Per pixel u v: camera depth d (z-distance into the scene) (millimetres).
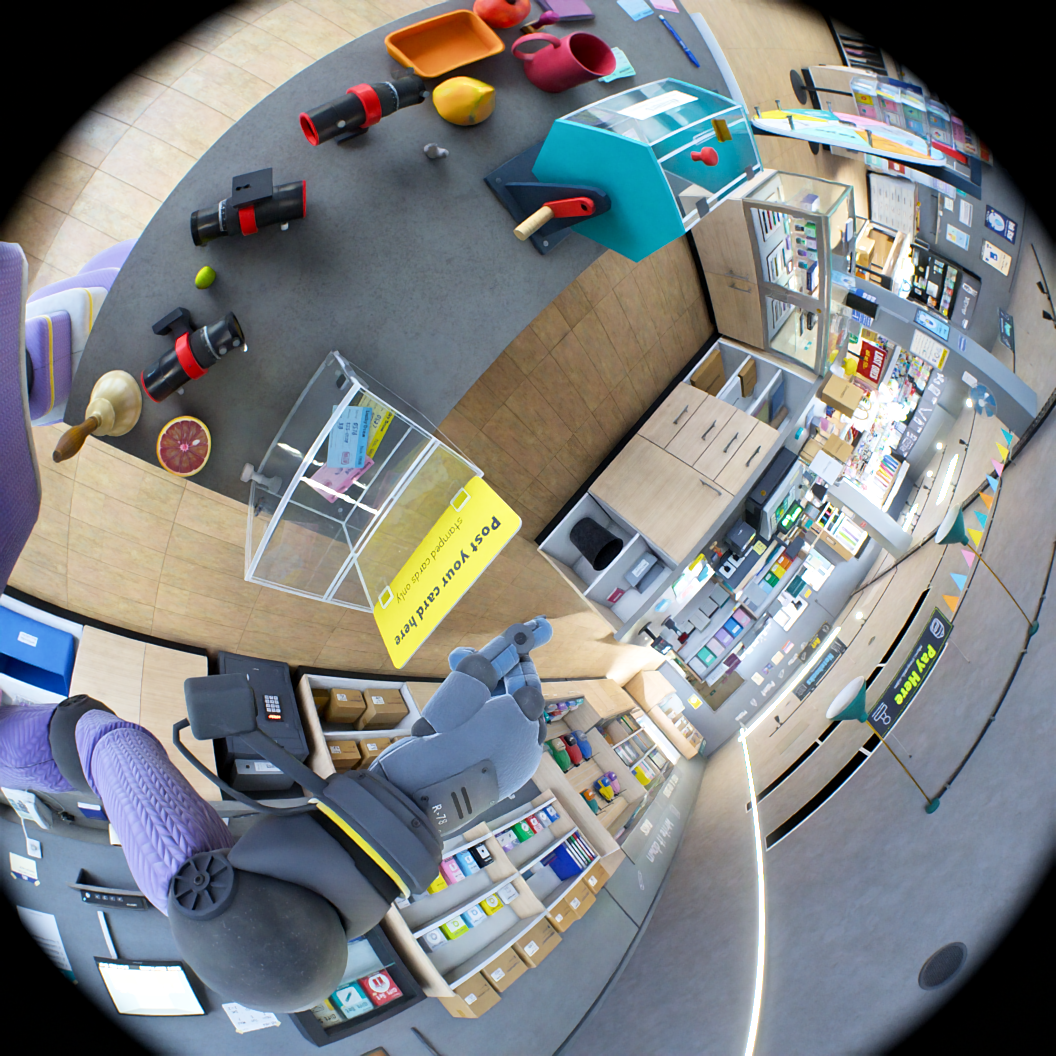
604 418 1984
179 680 1042
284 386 342
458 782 132
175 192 100
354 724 2119
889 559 4989
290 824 84
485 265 375
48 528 504
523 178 293
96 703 130
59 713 88
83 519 636
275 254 232
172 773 105
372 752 1744
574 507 2188
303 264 260
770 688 7355
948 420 3516
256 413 338
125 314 152
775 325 1530
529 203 309
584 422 1919
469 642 2708
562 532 2263
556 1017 851
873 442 4556
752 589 2032
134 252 114
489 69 146
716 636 3149
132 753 97
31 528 144
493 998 792
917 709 1355
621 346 1689
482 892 1570
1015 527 808
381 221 271
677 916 1782
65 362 188
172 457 266
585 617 3696
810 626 7178
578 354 1590
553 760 3031
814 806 1773
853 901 588
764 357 1693
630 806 3491
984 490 1474
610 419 2017
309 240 244
